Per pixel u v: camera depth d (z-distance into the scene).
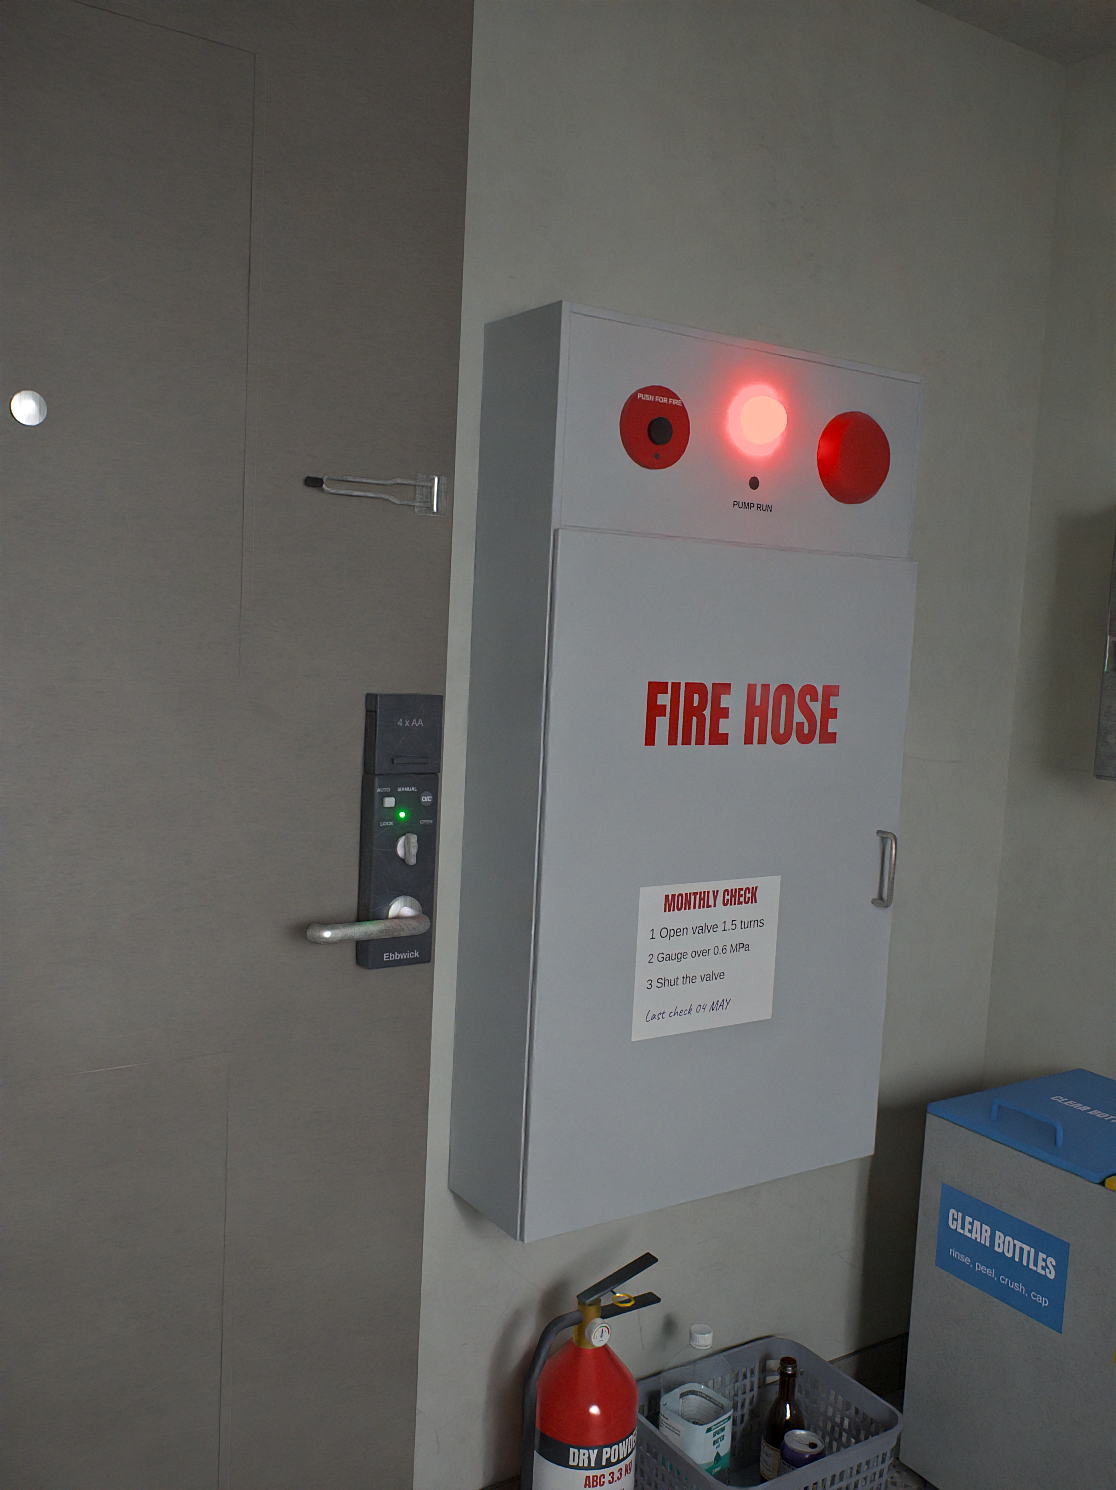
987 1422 1.918
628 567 1.612
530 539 1.601
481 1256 1.841
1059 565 2.259
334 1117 1.480
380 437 1.421
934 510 2.176
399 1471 1.579
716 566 1.687
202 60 1.277
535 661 1.595
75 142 1.223
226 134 1.297
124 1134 1.350
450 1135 1.788
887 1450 1.905
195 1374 1.422
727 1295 2.112
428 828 1.466
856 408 1.810
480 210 1.665
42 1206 1.313
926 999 2.299
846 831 1.869
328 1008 1.461
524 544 1.612
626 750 1.641
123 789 1.311
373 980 1.488
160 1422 1.406
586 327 1.558
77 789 1.287
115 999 1.330
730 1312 2.120
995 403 2.229
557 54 1.701
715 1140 1.795
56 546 1.252
